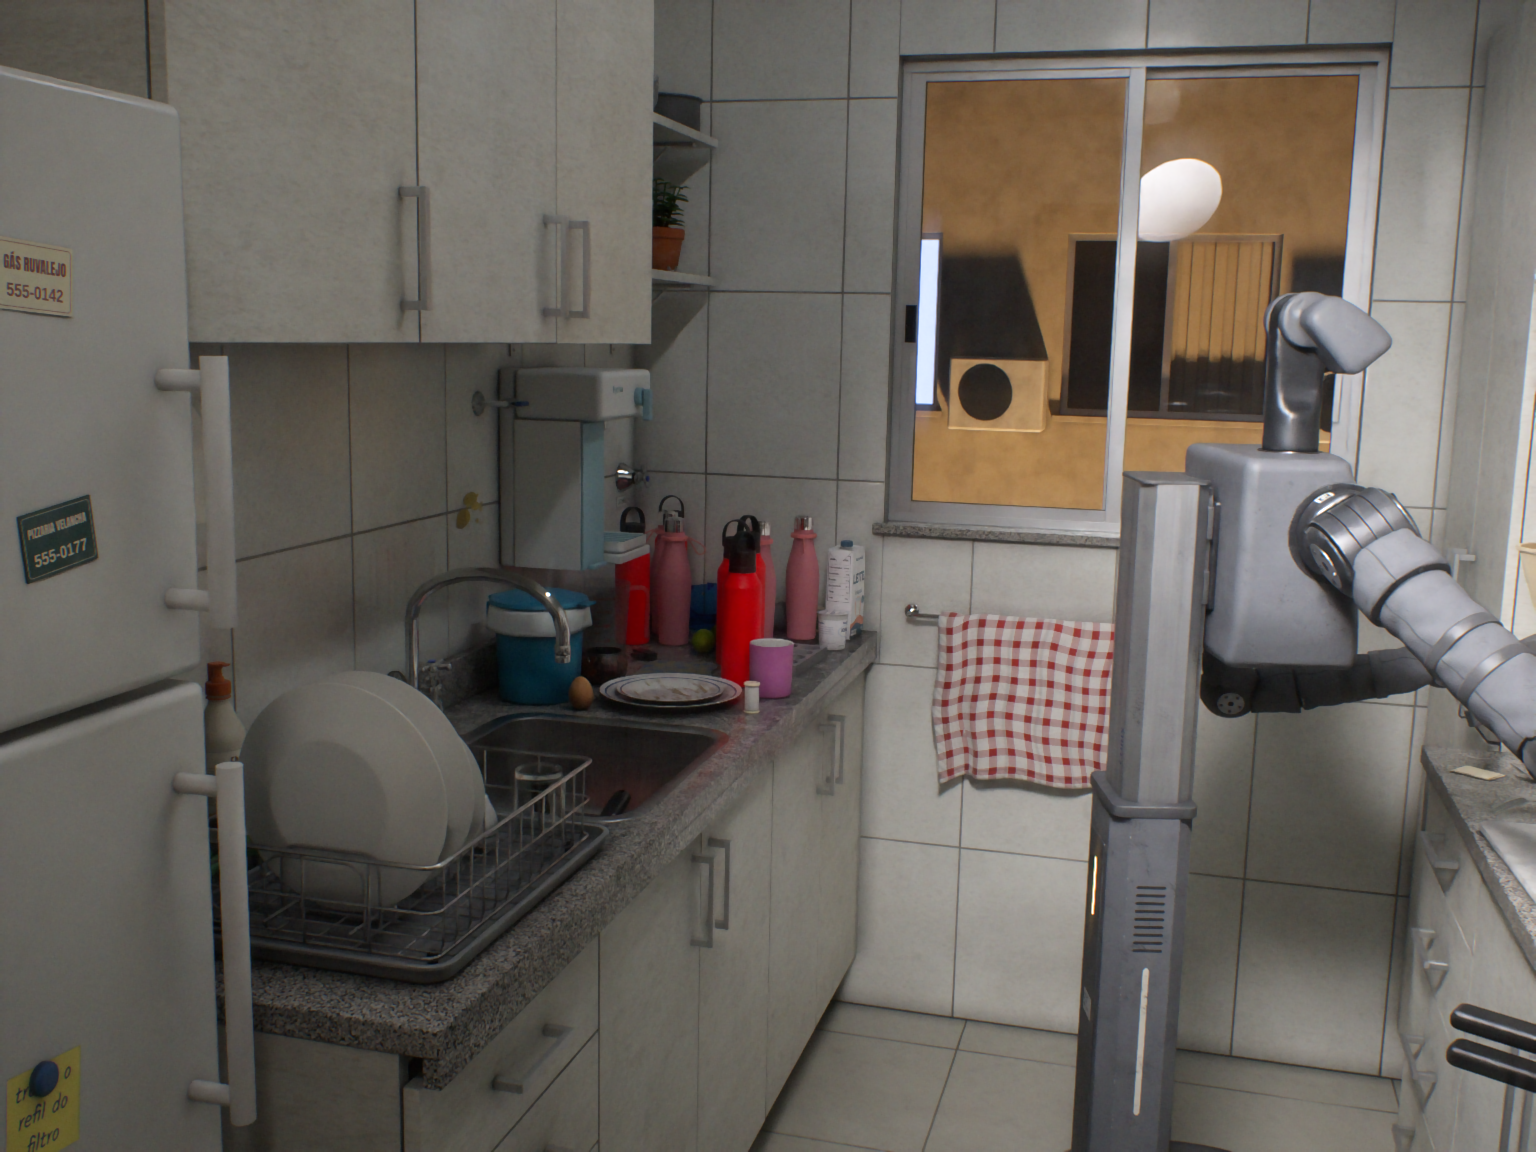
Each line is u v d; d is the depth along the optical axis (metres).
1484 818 2.063
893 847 3.363
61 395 1.101
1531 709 1.535
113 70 1.319
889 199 3.150
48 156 1.073
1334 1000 3.147
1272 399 1.930
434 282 1.793
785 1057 2.811
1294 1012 3.174
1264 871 3.147
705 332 3.302
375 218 1.655
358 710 1.531
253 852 1.751
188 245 1.350
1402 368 2.929
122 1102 1.216
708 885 2.255
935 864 3.342
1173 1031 2.017
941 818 3.322
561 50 2.102
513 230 1.992
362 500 2.276
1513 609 2.387
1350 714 3.053
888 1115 2.952
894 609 3.279
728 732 2.430
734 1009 2.442
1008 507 3.236
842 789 3.158
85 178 1.110
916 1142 2.855
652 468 3.383
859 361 3.219
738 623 2.718
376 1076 1.402
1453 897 2.199
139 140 1.164
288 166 1.491
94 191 1.120
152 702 1.226
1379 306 2.923
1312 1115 2.984
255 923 1.605
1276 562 1.832
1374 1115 2.988
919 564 3.249
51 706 1.111
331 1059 1.413
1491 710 1.568
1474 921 2.044
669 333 3.325
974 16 3.048
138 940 1.223
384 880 1.553
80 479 1.125
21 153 1.048
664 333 3.328
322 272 1.561
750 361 3.284
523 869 1.780
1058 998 3.311
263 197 1.454
